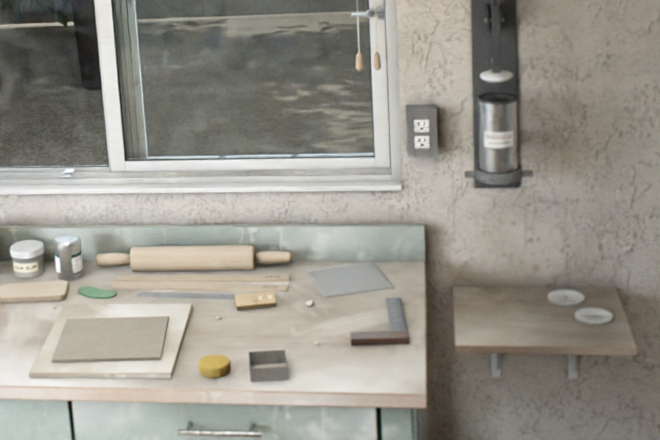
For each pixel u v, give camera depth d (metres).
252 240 3.326
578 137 3.145
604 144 3.138
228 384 2.733
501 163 3.031
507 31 3.108
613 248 3.195
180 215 3.389
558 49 3.103
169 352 2.864
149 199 3.394
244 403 2.708
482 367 3.335
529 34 3.107
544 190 3.192
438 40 3.151
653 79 3.079
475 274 3.278
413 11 3.146
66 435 2.840
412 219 3.274
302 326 2.964
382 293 3.096
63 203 3.443
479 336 3.026
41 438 2.854
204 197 3.364
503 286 3.272
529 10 3.093
